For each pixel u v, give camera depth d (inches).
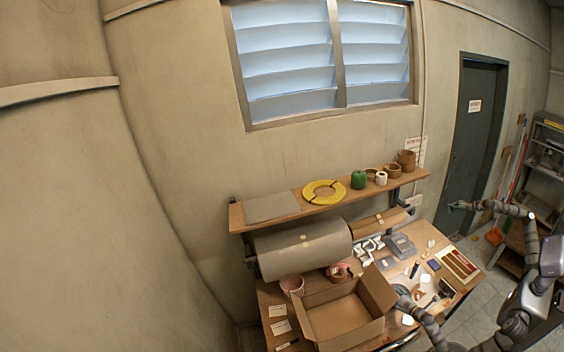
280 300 44.39
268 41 32.95
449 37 34.52
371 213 51.85
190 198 39.27
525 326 12.56
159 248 32.61
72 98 17.00
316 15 32.11
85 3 17.00
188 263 43.57
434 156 48.80
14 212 8.56
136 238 26.46
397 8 32.03
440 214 68.75
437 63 37.07
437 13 31.51
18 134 9.61
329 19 31.45
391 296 31.00
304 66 36.87
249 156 38.20
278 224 46.52
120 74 26.82
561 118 47.01
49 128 13.44
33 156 11.27
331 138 40.06
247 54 32.08
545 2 29.89
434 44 34.86
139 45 25.70
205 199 40.06
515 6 31.36
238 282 52.88
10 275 6.75
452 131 46.69
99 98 22.64
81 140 18.46
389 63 37.13
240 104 35.47
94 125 21.26
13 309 5.91
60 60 14.40
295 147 39.33
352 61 37.87
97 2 19.81
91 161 19.97
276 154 39.14
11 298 6.12
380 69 38.19
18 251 8.11
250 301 58.13
